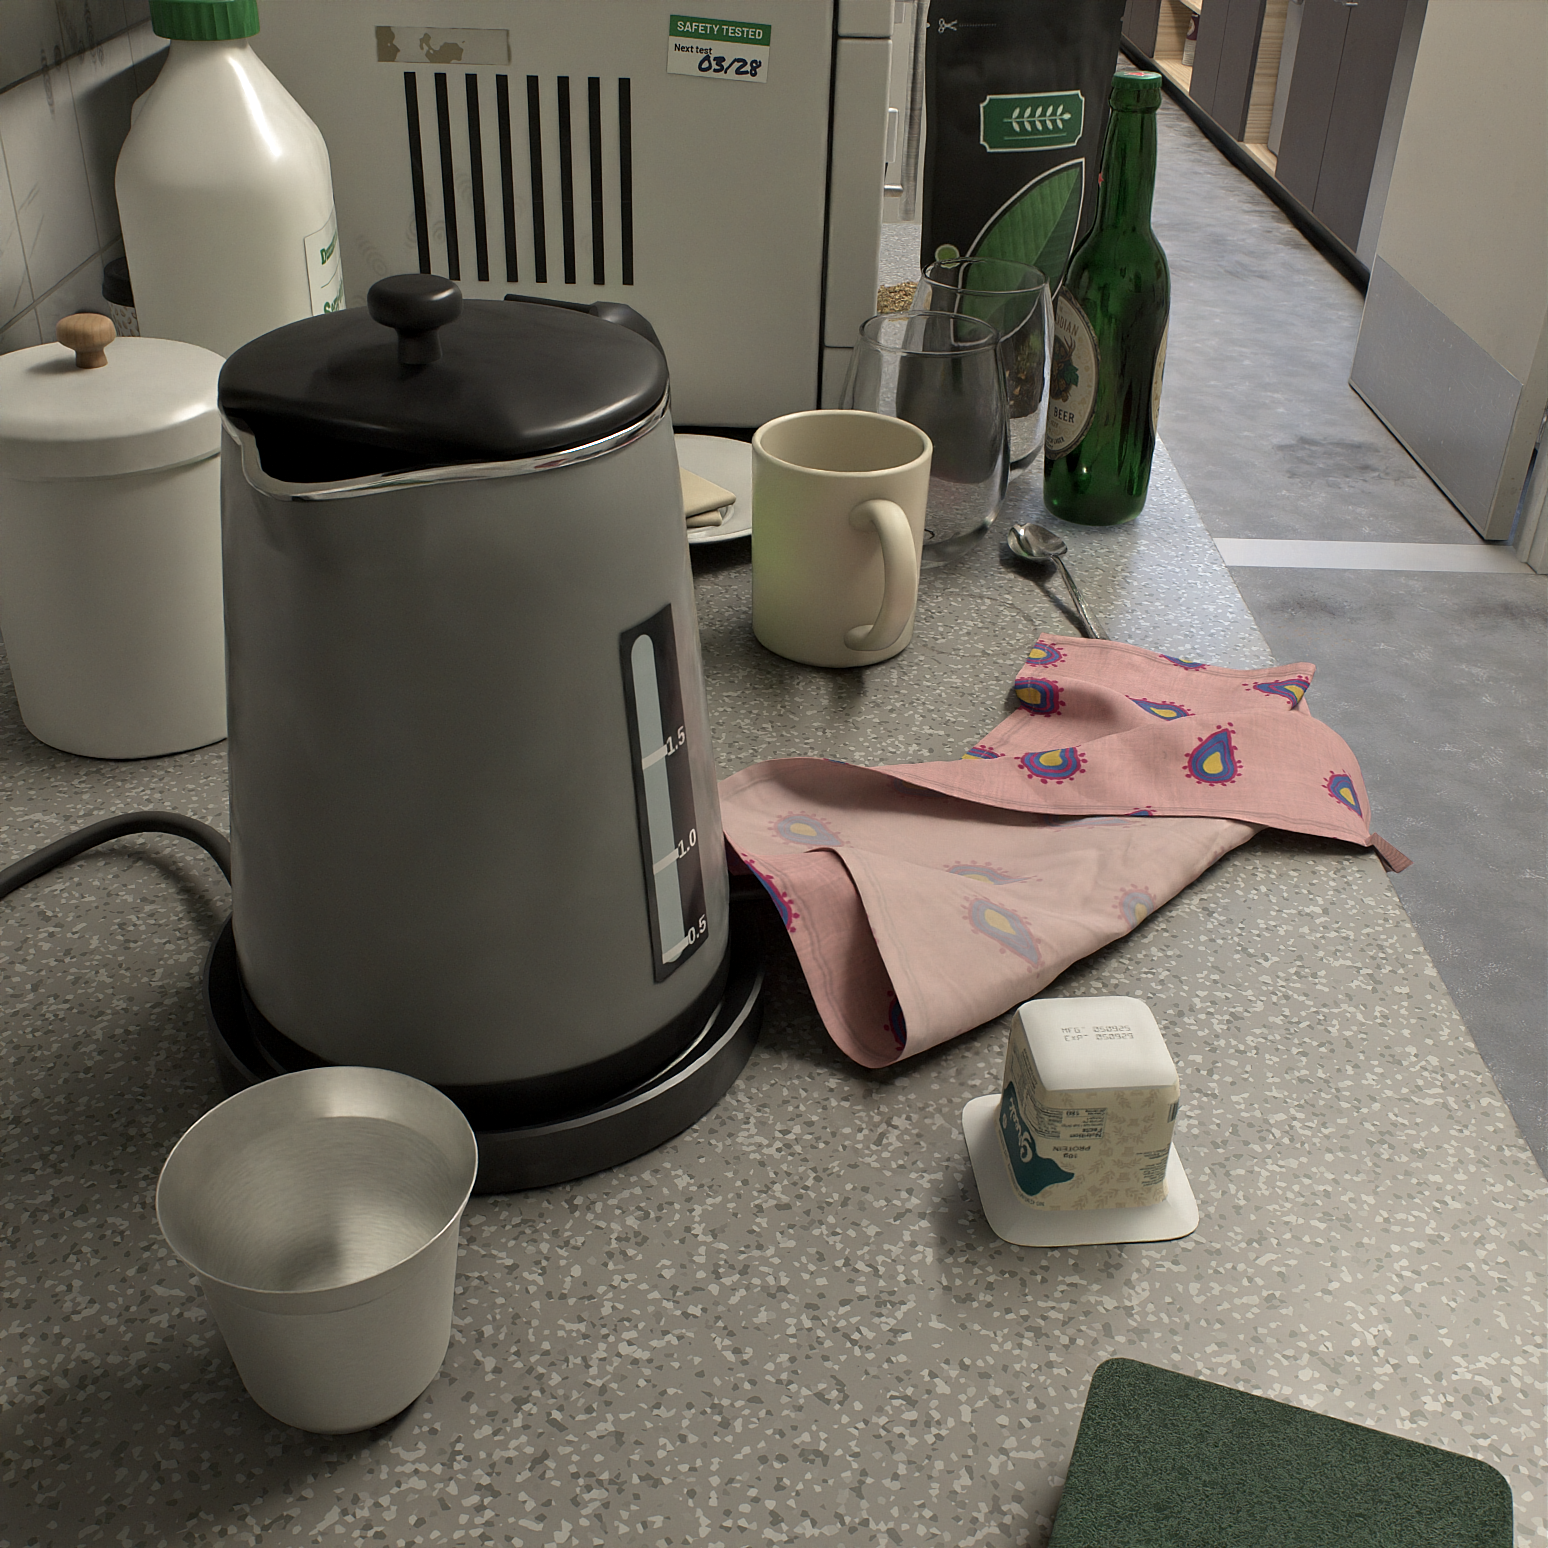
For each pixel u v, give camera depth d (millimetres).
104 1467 419
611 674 454
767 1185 505
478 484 415
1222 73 5863
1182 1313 468
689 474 922
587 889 474
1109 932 591
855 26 882
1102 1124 477
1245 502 3321
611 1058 502
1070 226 996
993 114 944
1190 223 5156
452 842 455
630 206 930
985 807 678
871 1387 445
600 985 489
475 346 451
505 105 903
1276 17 5449
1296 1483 385
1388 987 592
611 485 436
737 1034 531
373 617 426
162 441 634
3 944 592
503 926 468
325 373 437
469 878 460
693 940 513
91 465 626
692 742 495
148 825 634
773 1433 432
